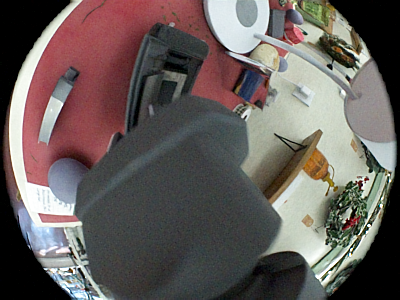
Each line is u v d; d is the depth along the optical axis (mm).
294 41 209
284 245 301
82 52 53
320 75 308
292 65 374
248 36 154
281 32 193
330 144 288
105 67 85
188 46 99
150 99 98
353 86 72
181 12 83
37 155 56
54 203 97
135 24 69
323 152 301
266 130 408
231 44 151
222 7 85
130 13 54
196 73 136
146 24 76
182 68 134
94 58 68
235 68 172
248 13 107
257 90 178
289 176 248
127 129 79
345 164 242
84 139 115
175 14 82
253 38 164
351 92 72
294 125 364
